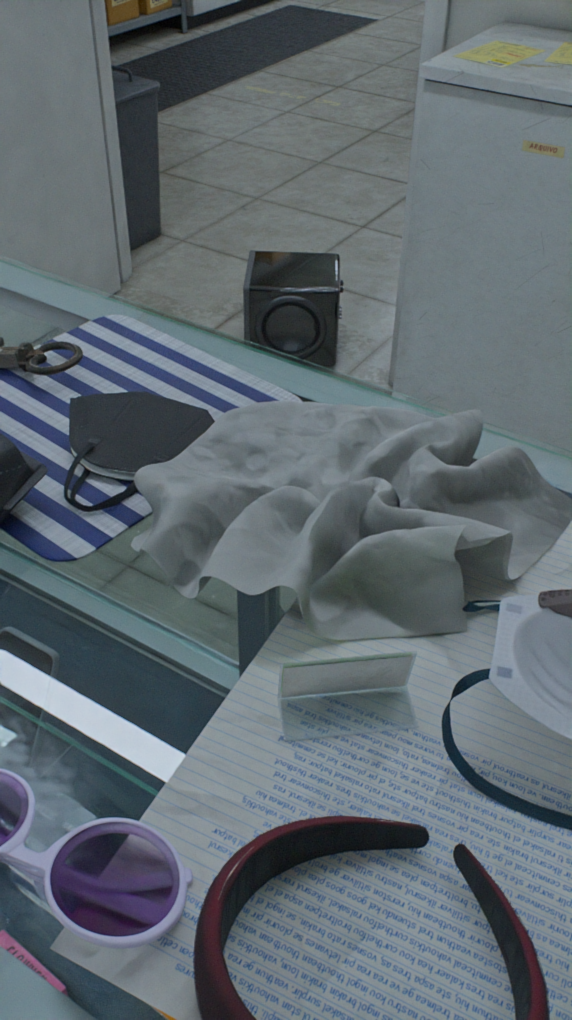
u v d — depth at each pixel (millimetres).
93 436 703
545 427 1957
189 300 2920
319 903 442
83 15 2449
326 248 3219
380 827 451
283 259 2592
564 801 486
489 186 1748
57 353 816
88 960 421
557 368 1870
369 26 5482
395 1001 410
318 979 416
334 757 504
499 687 484
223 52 5021
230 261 3132
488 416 2020
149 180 3115
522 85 1614
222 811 478
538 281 1794
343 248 3221
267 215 3424
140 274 3050
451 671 550
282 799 484
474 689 540
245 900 437
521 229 1758
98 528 641
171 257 3149
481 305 1887
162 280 3020
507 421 2000
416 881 451
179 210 3447
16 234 2507
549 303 1806
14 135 2390
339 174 3738
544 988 386
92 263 2798
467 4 1949
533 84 1605
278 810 479
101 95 2648
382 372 2614
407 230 2283
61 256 2678
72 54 2461
